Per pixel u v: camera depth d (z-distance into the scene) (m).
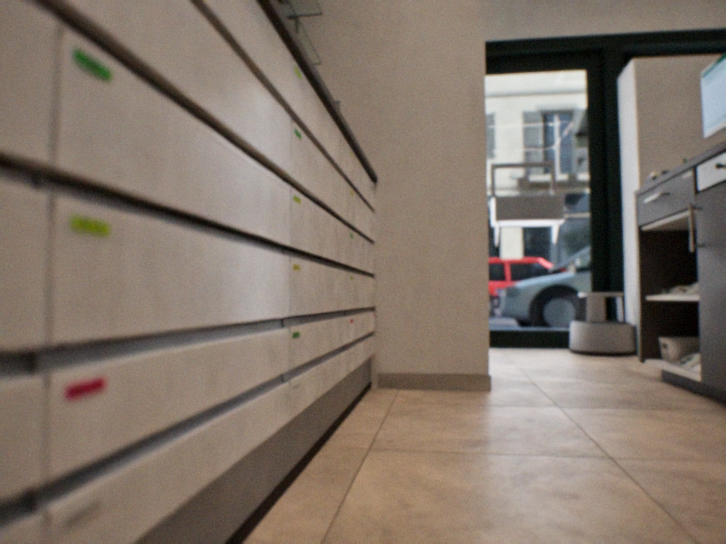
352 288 1.708
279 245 1.024
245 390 0.790
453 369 2.202
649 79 3.492
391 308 2.258
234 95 0.754
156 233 0.547
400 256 2.262
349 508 0.958
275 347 0.931
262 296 0.867
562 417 1.682
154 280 0.543
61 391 0.406
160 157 0.555
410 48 2.299
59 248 0.406
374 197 2.259
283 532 0.857
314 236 1.216
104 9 0.459
